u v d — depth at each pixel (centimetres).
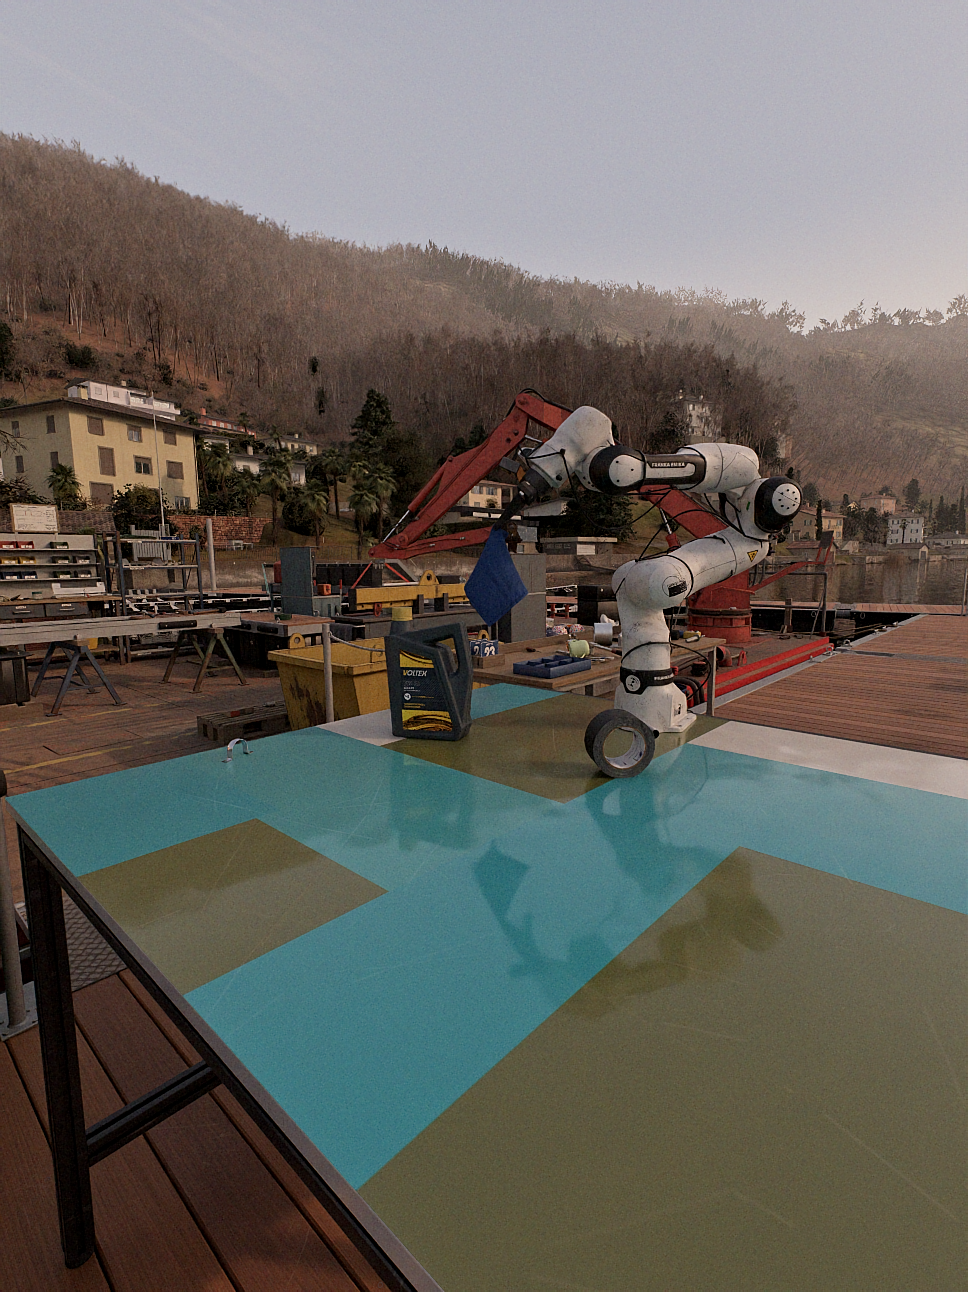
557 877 77.9
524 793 105.8
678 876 77.9
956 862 80.9
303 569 813.4
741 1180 40.1
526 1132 43.5
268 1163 135.9
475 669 277.0
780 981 58.6
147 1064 162.7
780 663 811.1
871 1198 39.0
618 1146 42.5
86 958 205.2
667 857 82.8
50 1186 131.7
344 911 70.9
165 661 817.9
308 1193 129.2
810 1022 53.5
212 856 84.5
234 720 453.0
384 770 118.1
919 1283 34.6
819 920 68.3
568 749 129.8
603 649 310.5
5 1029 174.4
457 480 984.5
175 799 105.0
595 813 97.2
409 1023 53.8
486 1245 36.5
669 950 63.3
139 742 451.3
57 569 786.8
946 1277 34.9
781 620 1529.9
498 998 56.7
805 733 139.8
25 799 105.9
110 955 206.6
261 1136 141.9
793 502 135.8
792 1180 40.1
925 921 68.0
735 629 915.5
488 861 82.2
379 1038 52.1
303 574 814.7
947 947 63.6
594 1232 37.1
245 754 128.9
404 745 133.8
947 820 93.7
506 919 69.0
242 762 123.8
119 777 116.1
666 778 112.3
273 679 685.4
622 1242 36.6
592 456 131.7
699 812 97.2
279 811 99.4
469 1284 34.6
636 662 141.6
